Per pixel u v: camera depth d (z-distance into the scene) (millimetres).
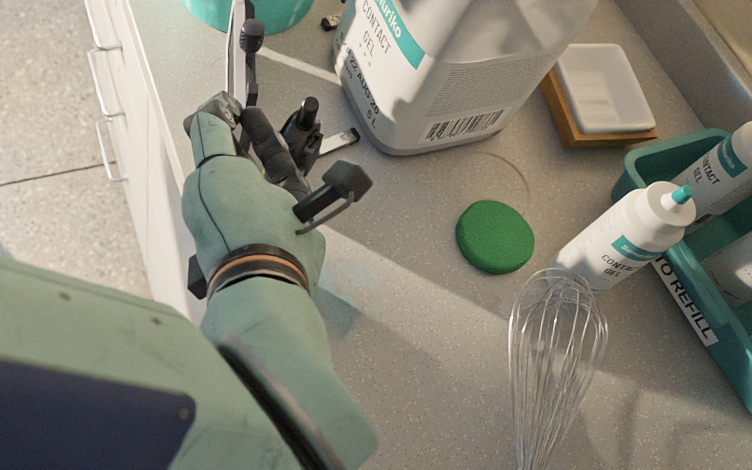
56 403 224
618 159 780
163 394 251
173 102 738
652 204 561
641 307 693
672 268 688
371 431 310
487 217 701
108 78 1414
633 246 582
